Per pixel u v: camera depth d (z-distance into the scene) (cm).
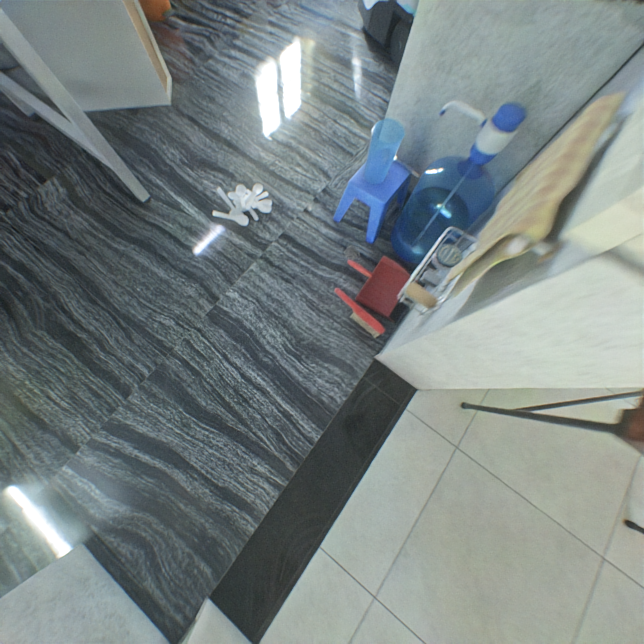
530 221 32.2
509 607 81.3
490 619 80.4
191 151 132.8
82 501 88.4
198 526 86.6
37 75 72.8
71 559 79.2
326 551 85.0
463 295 53.9
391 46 147.9
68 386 99.1
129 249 116.3
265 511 88.0
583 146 35.7
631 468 92.8
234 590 81.9
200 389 99.3
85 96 133.7
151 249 116.4
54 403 97.3
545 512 88.7
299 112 141.3
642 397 41.0
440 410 97.9
